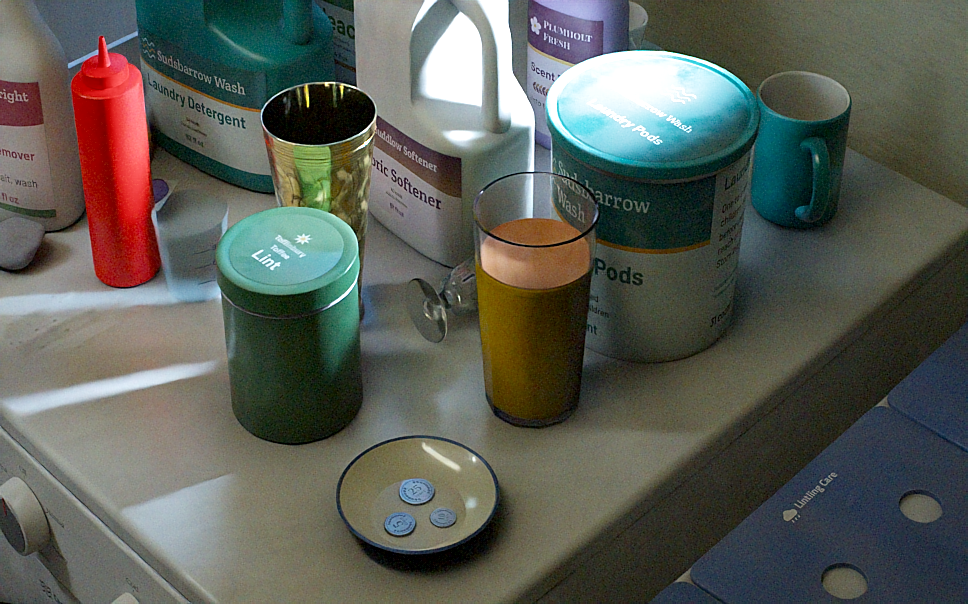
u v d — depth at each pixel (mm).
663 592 1133
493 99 1342
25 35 1370
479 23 1319
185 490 1213
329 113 1324
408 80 1349
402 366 1319
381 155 1417
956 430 1253
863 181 1515
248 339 1210
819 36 1733
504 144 1360
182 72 1479
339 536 1179
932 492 1203
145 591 1207
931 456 1232
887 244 1441
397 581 1147
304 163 1255
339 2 1591
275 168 1276
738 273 1410
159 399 1289
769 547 1163
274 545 1172
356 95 1308
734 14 1805
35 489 1290
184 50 1465
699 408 1281
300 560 1161
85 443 1250
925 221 1468
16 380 1305
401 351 1333
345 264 1206
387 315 1368
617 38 1475
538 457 1241
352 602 1132
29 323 1358
